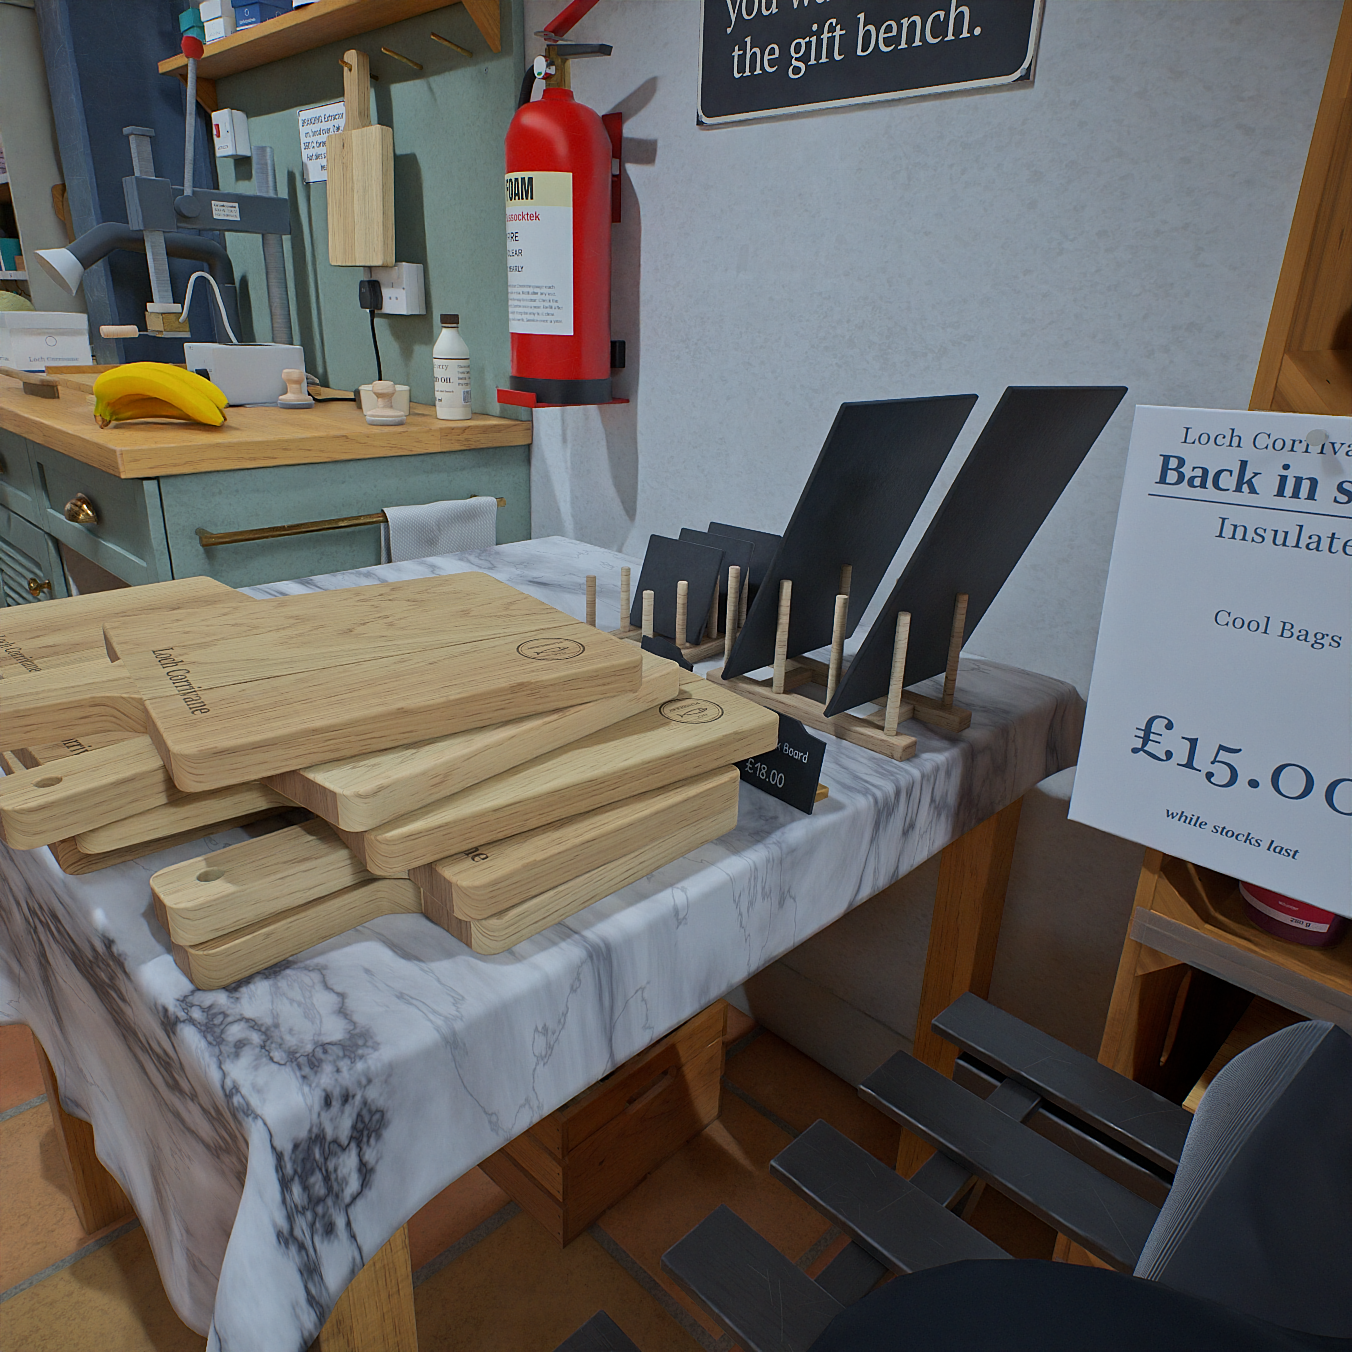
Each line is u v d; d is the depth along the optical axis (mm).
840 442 765
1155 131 905
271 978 515
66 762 532
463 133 1581
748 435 1332
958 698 922
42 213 2735
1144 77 902
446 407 1614
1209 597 621
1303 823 613
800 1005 1508
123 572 1425
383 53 1685
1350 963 654
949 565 774
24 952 821
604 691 639
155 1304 1120
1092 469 1015
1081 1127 640
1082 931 1144
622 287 1439
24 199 2699
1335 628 576
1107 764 695
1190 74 876
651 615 930
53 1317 1103
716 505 1404
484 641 669
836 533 858
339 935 551
